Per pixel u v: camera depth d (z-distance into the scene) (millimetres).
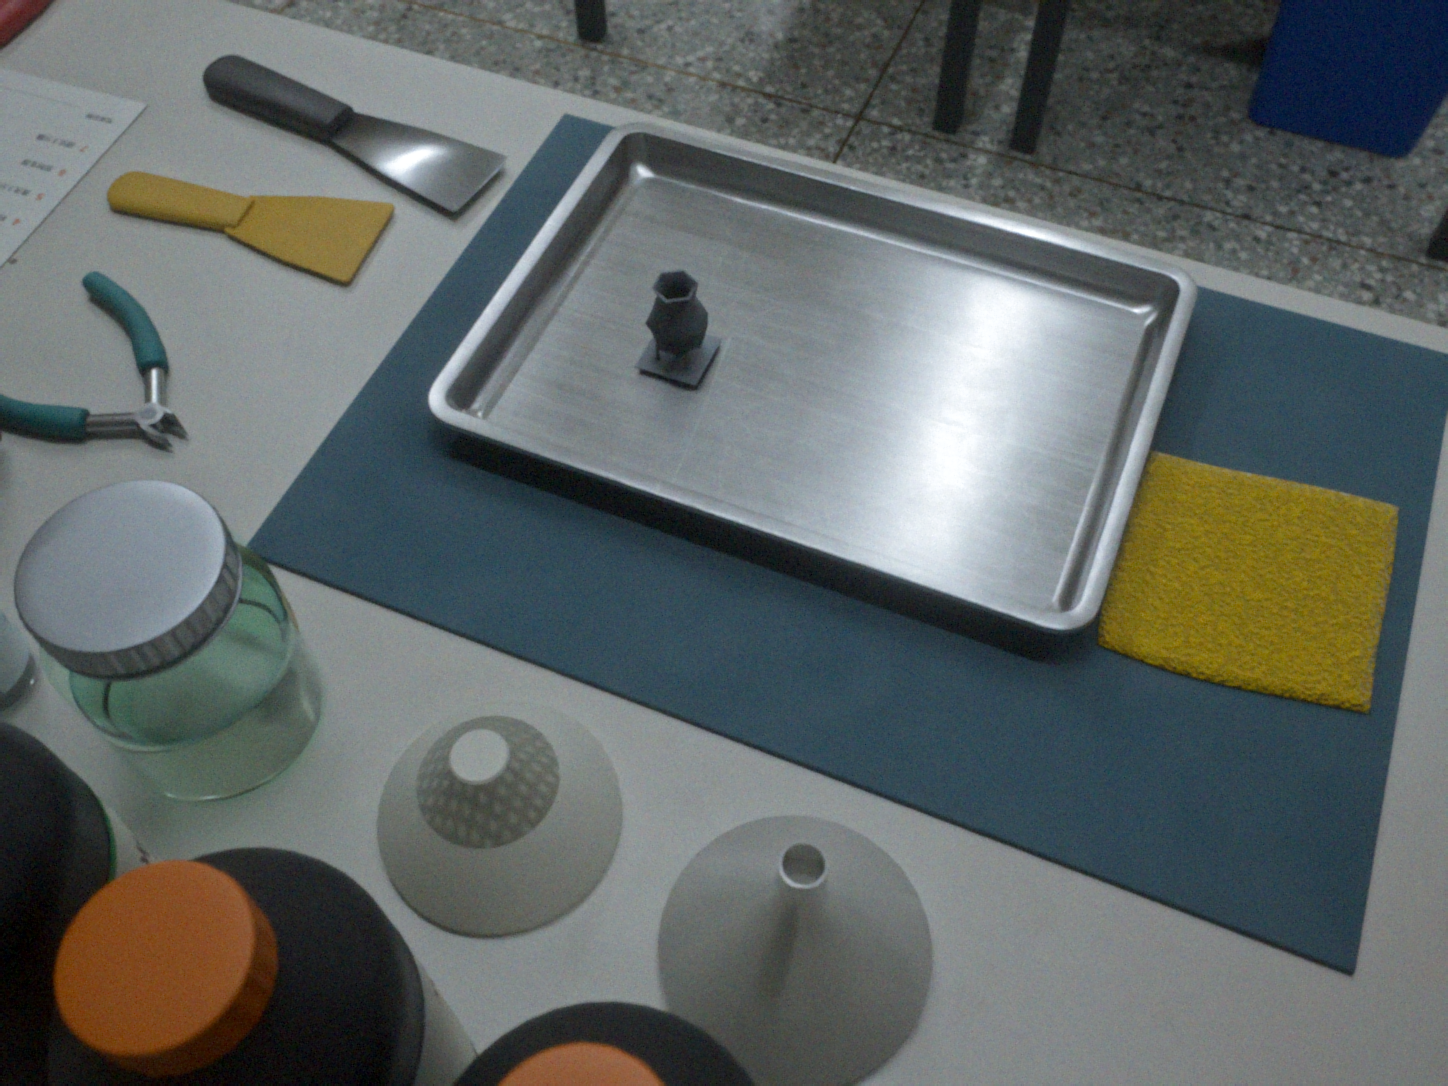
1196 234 1753
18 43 807
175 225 717
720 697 552
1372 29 1689
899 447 619
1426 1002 483
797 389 640
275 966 313
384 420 637
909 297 671
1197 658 557
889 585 581
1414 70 1711
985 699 550
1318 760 532
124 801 535
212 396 651
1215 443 620
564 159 736
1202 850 513
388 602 581
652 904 508
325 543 599
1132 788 527
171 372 660
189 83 783
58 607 449
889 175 1827
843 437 623
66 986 296
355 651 571
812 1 2044
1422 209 1771
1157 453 616
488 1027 484
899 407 632
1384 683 550
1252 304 667
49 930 362
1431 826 519
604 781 522
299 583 591
